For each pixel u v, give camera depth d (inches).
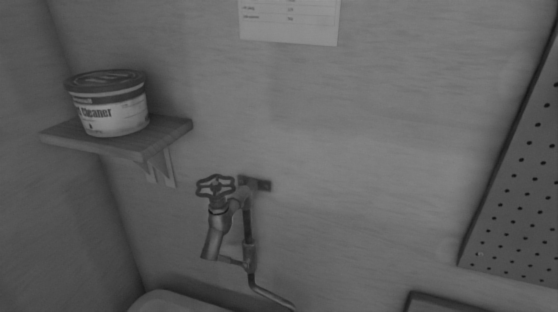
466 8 13.72
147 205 27.55
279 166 21.09
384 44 15.46
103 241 28.22
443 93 15.74
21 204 20.74
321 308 27.31
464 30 14.15
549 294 19.65
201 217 26.12
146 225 29.09
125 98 17.78
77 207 24.99
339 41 16.03
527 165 15.24
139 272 33.81
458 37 14.35
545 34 13.33
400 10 14.52
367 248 22.32
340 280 24.81
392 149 18.06
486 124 15.84
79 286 26.42
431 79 15.59
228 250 27.20
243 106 19.64
